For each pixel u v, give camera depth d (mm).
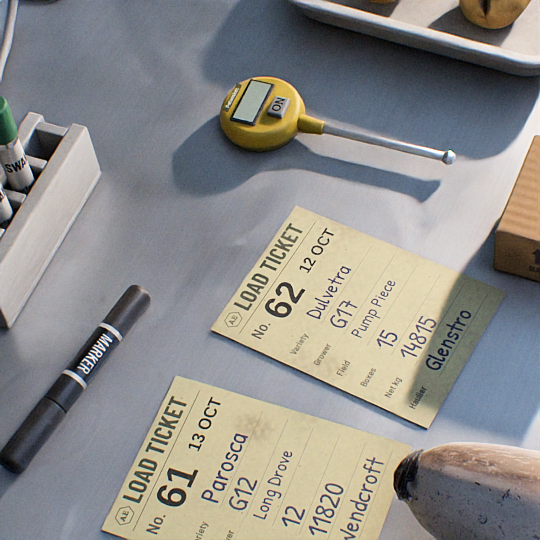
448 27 970
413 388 811
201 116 949
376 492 776
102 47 996
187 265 879
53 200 871
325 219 887
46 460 809
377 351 828
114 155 937
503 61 915
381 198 894
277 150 925
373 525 765
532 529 686
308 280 862
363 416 805
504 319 833
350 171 909
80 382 822
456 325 833
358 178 905
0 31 1015
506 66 930
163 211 905
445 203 887
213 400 820
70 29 1009
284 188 907
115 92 970
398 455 787
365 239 875
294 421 806
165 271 878
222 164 923
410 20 977
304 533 766
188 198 910
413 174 903
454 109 931
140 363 841
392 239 875
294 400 816
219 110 951
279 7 1001
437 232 874
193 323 853
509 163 900
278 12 999
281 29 989
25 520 789
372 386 814
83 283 879
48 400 813
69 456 809
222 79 967
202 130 942
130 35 1000
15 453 795
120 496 790
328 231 882
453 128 921
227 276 871
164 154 933
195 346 844
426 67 954
